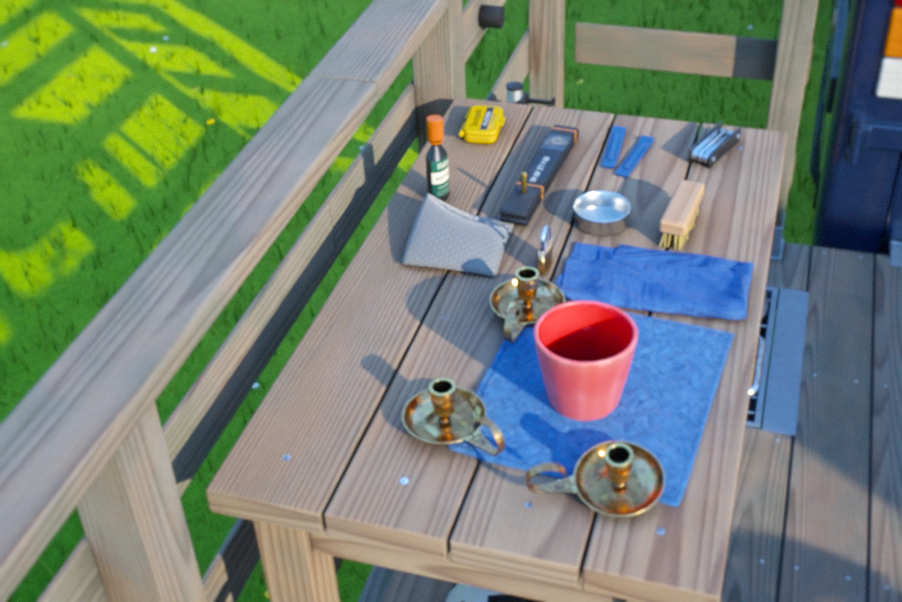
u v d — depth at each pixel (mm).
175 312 1114
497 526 1143
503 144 1752
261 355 1485
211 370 1354
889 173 2777
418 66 1900
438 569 1238
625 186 1643
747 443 2338
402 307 1435
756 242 1518
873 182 2803
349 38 1605
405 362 1349
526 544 1123
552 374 1215
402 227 1579
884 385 2462
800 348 2571
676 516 1144
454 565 1226
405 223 1587
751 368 1318
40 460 957
